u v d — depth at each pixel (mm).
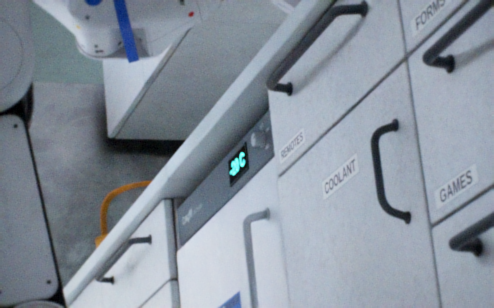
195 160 2382
